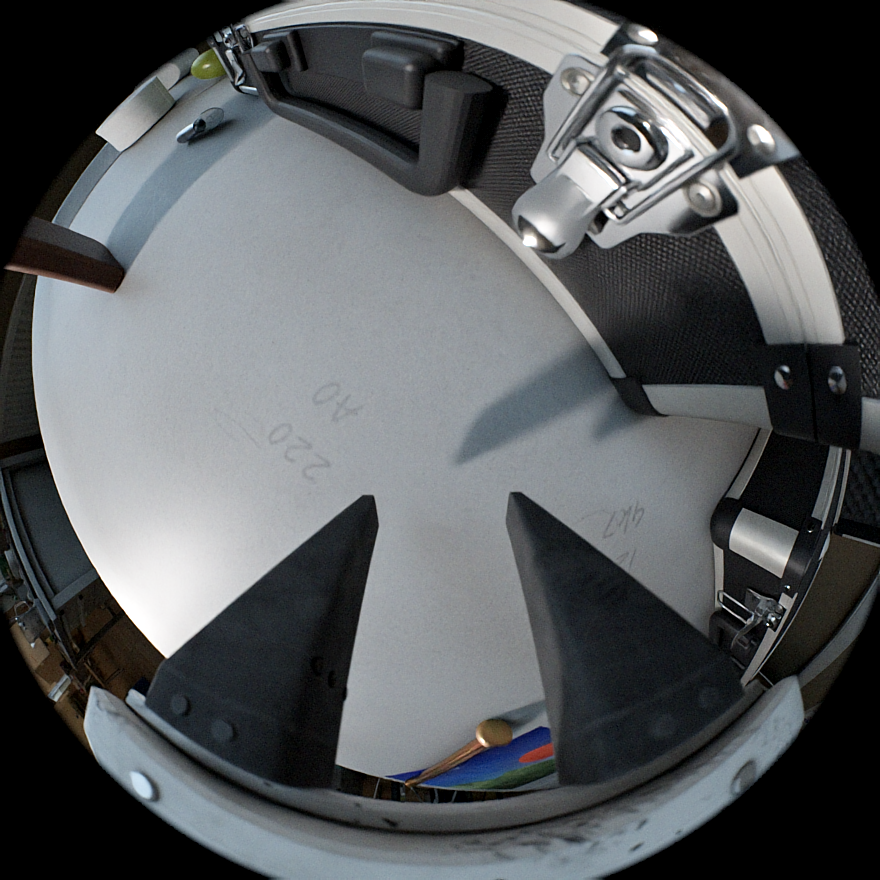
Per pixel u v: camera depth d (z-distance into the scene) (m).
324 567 0.061
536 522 0.076
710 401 0.059
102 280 0.062
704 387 0.059
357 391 0.107
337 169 0.089
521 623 0.131
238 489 0.108
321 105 0.061
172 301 0.090
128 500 0.102
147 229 0.076
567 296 0.090
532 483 0.118
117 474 0.099
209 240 0.088
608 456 0.120
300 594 0.052
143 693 0.801
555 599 0.051
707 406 0.062
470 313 0.106
